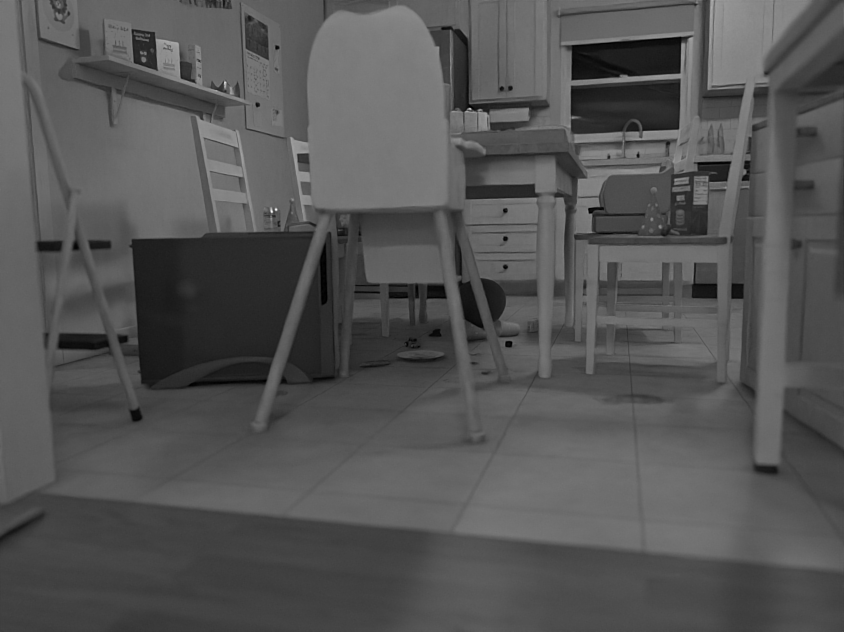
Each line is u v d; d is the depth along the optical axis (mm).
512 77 5100
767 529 1184
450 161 1819
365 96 1782
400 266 2175
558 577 1034
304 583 1027
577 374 2422
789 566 1056
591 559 1087
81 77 2806
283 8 4504
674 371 2447
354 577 1043
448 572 1053
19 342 1368
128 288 3127
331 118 1821
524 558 1094
